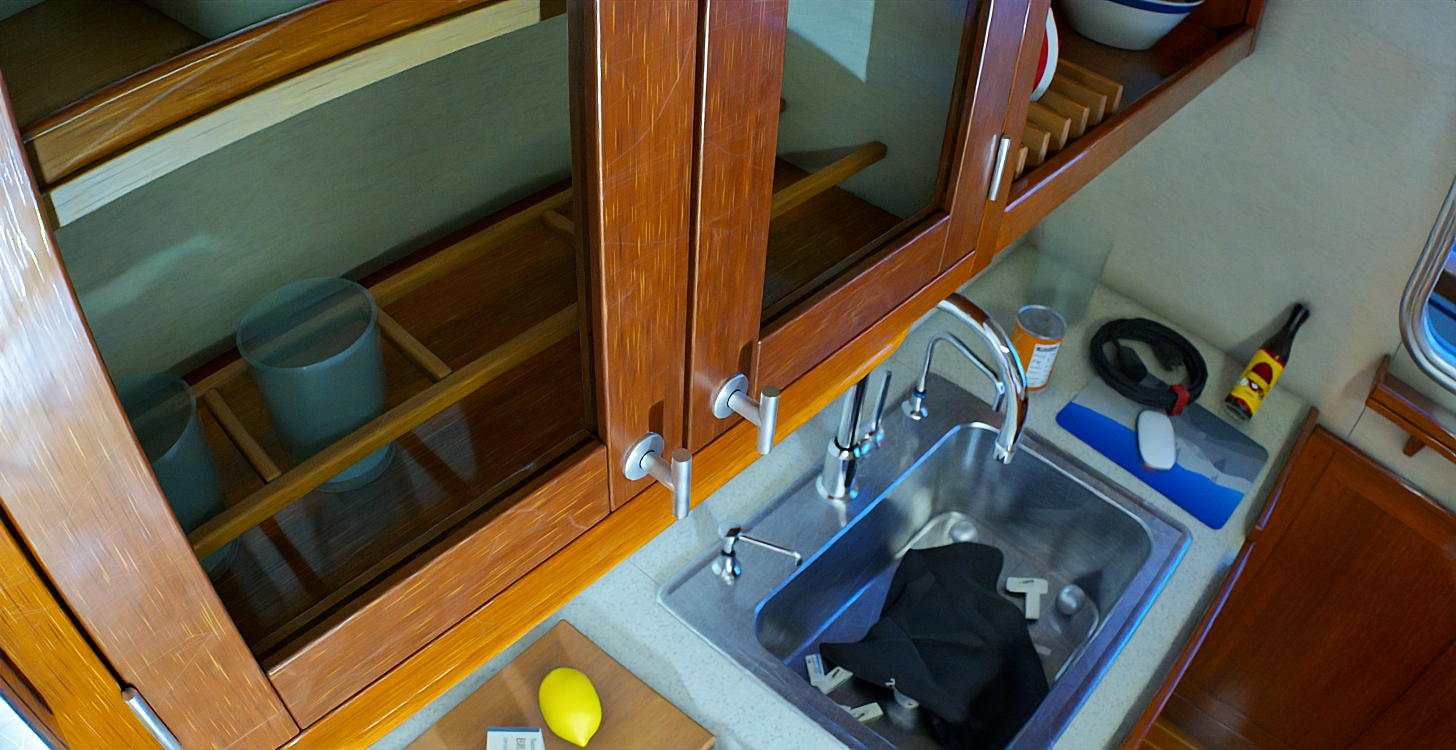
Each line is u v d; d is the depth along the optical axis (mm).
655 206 402
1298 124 1199
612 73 343
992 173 658
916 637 1241
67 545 257
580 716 908
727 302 482
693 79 378
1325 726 1611
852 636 1263
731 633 1062
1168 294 1509
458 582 430
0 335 211
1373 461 1326
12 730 230
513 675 987
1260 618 1640
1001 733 1150
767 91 418
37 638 259
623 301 419
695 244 439
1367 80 1084
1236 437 1321
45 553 251
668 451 512
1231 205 1347
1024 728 978
